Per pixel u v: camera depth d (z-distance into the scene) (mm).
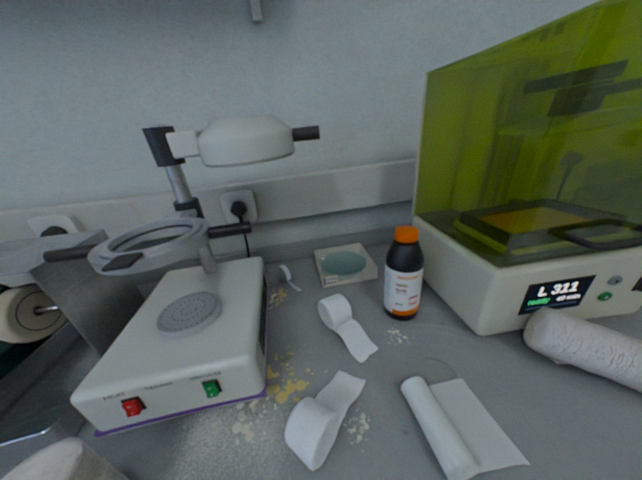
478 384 367
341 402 345
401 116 632
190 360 332
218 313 408
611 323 444
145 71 520
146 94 537
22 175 578
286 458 311
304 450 278
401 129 646
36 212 573
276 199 637
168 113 557
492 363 393
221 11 496
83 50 498
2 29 477
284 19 514
